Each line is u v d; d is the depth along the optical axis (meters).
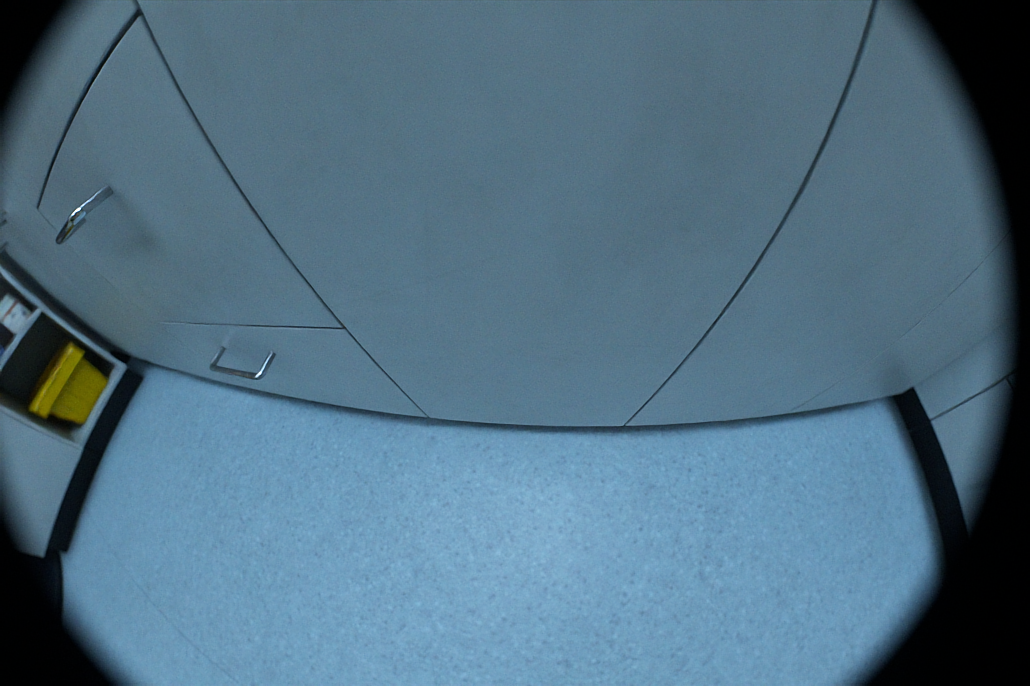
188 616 0.256
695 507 0.357
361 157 0.112
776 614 0.205
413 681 0.239
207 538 0.376
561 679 0.229
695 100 0.077
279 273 0.183
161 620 0.230
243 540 0.383
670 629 0.247
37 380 0.376
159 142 0.095
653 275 0.150
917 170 0.053
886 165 0.061
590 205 0.122
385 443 0.510
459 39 0.074
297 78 0.082
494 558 0.364
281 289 0.199
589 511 0.391
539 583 0.331
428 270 0.168
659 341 0.201
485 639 0.282
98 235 0.156
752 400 0.286
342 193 0.128
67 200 0.116
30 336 0.361
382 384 0.335
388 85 0.087
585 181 0.113
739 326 0.175
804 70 0.053
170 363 0.534
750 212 0.106
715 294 0.154
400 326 0.221
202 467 0.486
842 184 0.079
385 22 0.068
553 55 0.075
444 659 0.264
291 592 0.327
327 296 0.200
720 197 0.105
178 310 0.261
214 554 0.356
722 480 0.372
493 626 0.295
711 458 0.401
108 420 0.546
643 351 0.214
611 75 0.077
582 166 0.107
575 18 0.064
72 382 0.427
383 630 0.294
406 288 0.183
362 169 0.117
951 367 0.175
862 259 0.104
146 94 0.072
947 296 0.094
